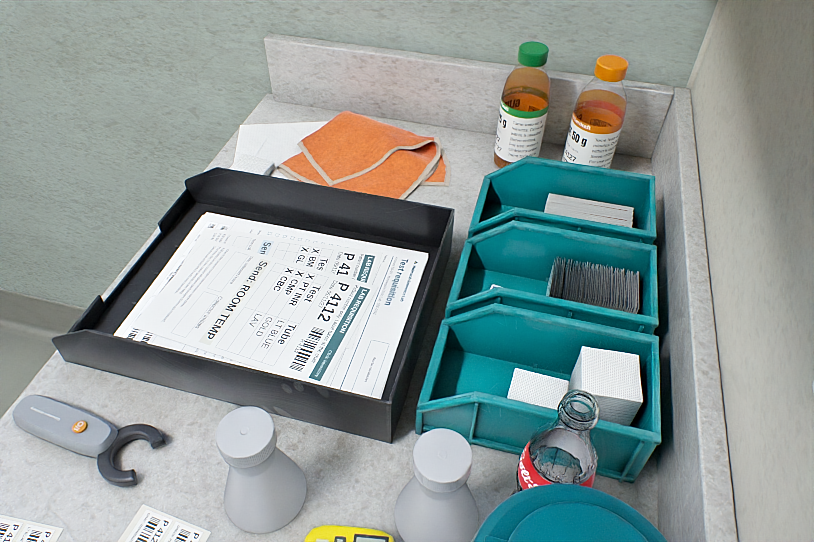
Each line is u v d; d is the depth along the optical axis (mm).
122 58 996
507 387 584
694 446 449
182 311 645
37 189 1296
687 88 785
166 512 505
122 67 1009
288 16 867
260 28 892
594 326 542
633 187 704
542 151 860
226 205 763
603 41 775
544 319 548
